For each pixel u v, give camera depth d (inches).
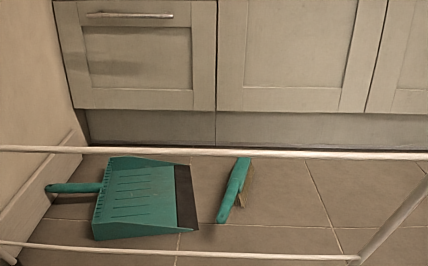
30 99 26.52
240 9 28.88
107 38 30.96
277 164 35.00
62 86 32.03
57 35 30.76
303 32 29.89
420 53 30.19
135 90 33.03
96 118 37.67
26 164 26.07
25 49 25.55
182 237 25.71
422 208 28.32
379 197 29.97
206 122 37.28
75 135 33.94
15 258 22.41
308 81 32.08
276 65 31.45
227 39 30.16
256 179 32.55
